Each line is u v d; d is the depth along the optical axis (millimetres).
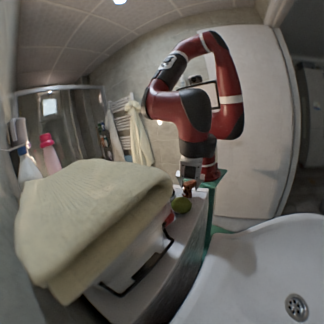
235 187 1062
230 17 548
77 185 200
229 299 103
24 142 385
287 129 644
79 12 418
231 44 649
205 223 527
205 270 187
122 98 1589
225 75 369
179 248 259
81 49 1020
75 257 87
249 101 774
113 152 1810
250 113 803
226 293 121
